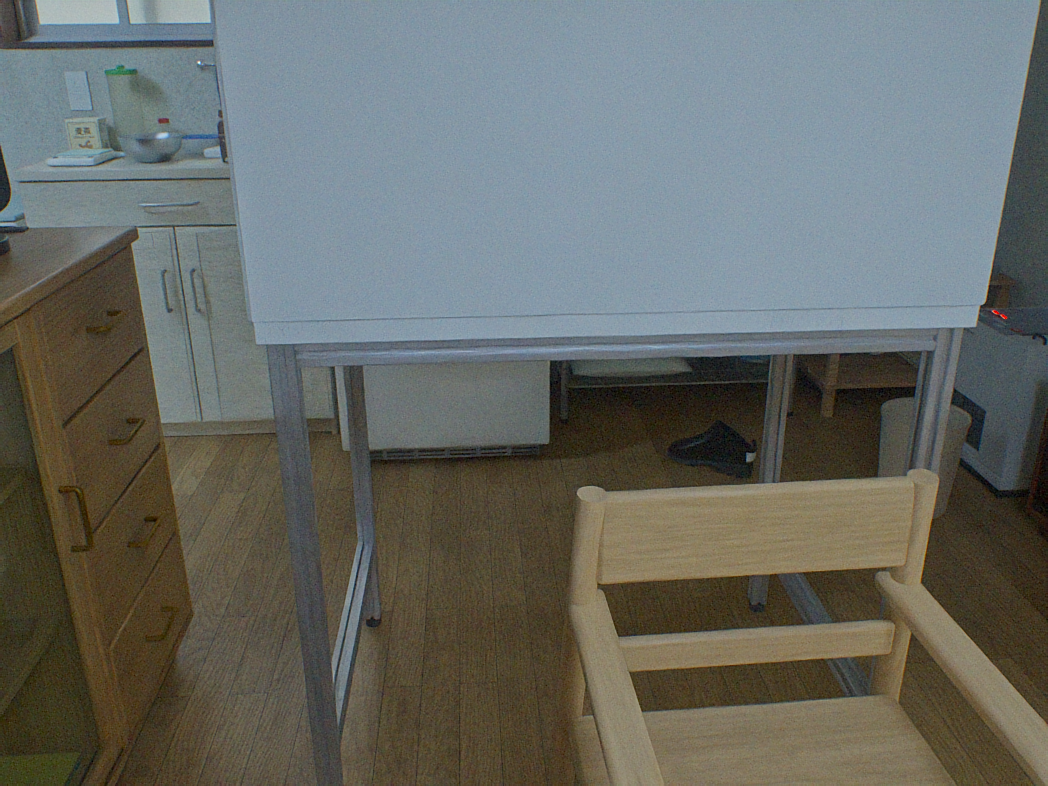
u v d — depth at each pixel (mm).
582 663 845
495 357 1162
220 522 2445
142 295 2755
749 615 2034
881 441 2447
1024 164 2970
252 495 2586
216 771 1618
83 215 2659
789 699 1778
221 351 2833
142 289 2748
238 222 1074
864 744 951
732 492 883
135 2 2970
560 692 982
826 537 910
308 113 1028
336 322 1124
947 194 1098
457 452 2774
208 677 1855
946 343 1194
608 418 3075
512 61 1018
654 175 1072
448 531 2389
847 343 1181
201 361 2838
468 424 2688
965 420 2400
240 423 2966
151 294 2755
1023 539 2324
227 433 2976
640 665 956
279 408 1172
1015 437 2480
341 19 994
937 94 1054
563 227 1089
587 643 863
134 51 2916
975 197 1101
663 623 2009
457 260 1097
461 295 1113
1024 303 2993
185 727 1722
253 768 1624
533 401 2673
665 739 960
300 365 1152
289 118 1029
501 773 1607
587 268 1109
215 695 1804
